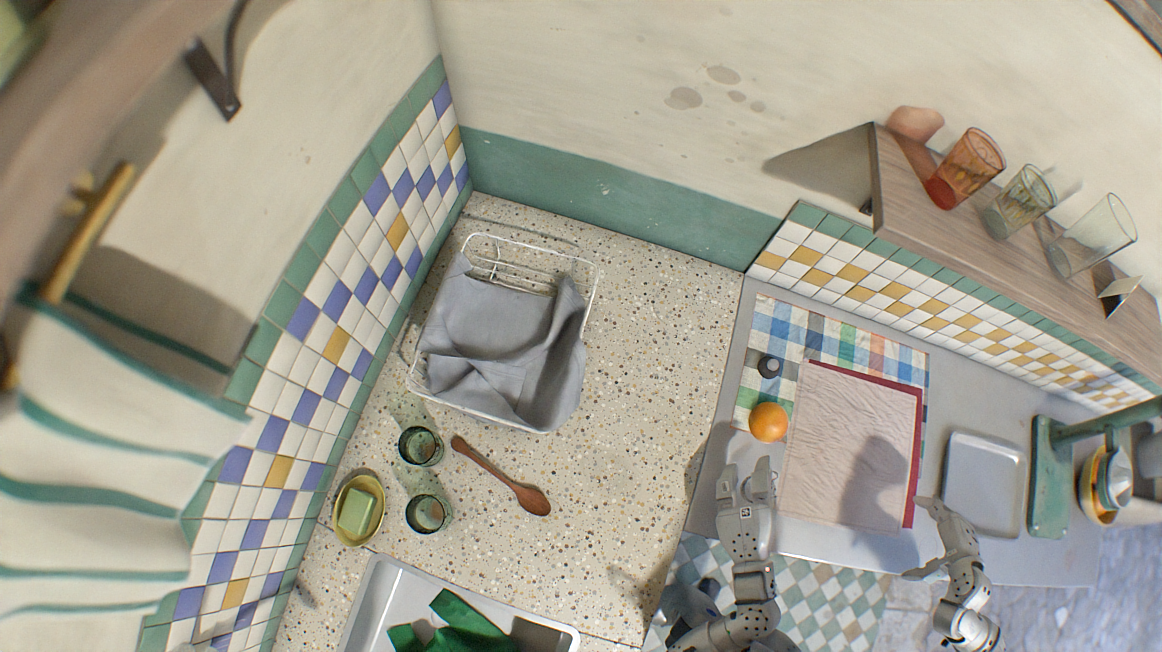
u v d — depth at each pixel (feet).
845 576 4.433
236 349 1.354
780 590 4.402
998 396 2.539
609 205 2.746
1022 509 2.096
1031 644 3.623
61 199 0.272
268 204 1.327
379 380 2.507
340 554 2.088
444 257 2.846
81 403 0.527
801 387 2.555
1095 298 1.265
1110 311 1.242
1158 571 3.520
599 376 2.568
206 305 1.170
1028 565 1.988
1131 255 1.263
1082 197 1.250
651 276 2.837
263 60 1.071
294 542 1.937
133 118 0.735
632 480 2.336
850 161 1.790
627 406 2.502
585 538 2.203
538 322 2.627
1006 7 0.892
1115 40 0.691
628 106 2.006
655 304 2.760
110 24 0.293
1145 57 0.638
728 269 2.878
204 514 1.272
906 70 1.301
